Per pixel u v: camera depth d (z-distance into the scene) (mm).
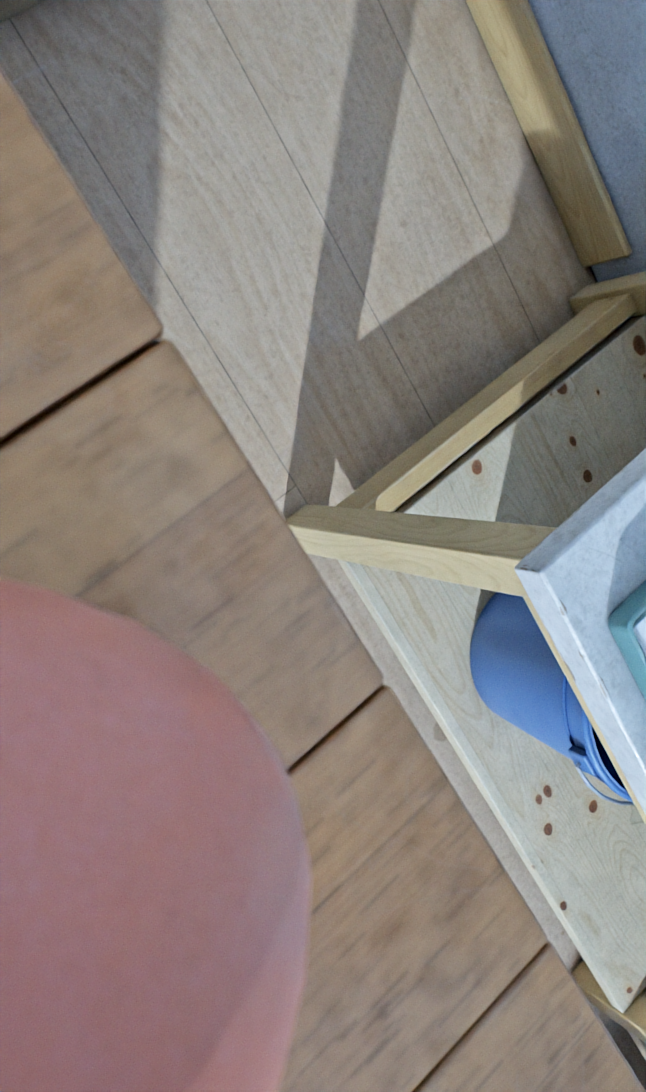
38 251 80
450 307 1092
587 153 1065
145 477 86
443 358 1094
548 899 1132
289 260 991
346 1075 104
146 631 56
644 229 1081
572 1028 120
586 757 843
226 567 91
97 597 85
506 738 1060
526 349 1150
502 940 113
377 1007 105
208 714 51
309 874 57
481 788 1062
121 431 85
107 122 890
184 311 943
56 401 82
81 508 84
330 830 100
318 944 100
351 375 1039
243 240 965
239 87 947
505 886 112
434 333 1085
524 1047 116
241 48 944
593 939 1157
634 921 1188
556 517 1063
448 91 1063
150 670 51
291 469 1016
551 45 1022
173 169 924
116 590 86
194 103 927
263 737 58
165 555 88
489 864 111
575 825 1124
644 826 1179
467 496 1002
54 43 861
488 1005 113
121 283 84
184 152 927
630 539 635
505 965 113
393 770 103
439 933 108
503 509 1026
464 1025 111
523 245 1133
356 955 103
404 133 1041
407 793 104
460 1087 112
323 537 936
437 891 107
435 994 109
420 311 1073
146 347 88
